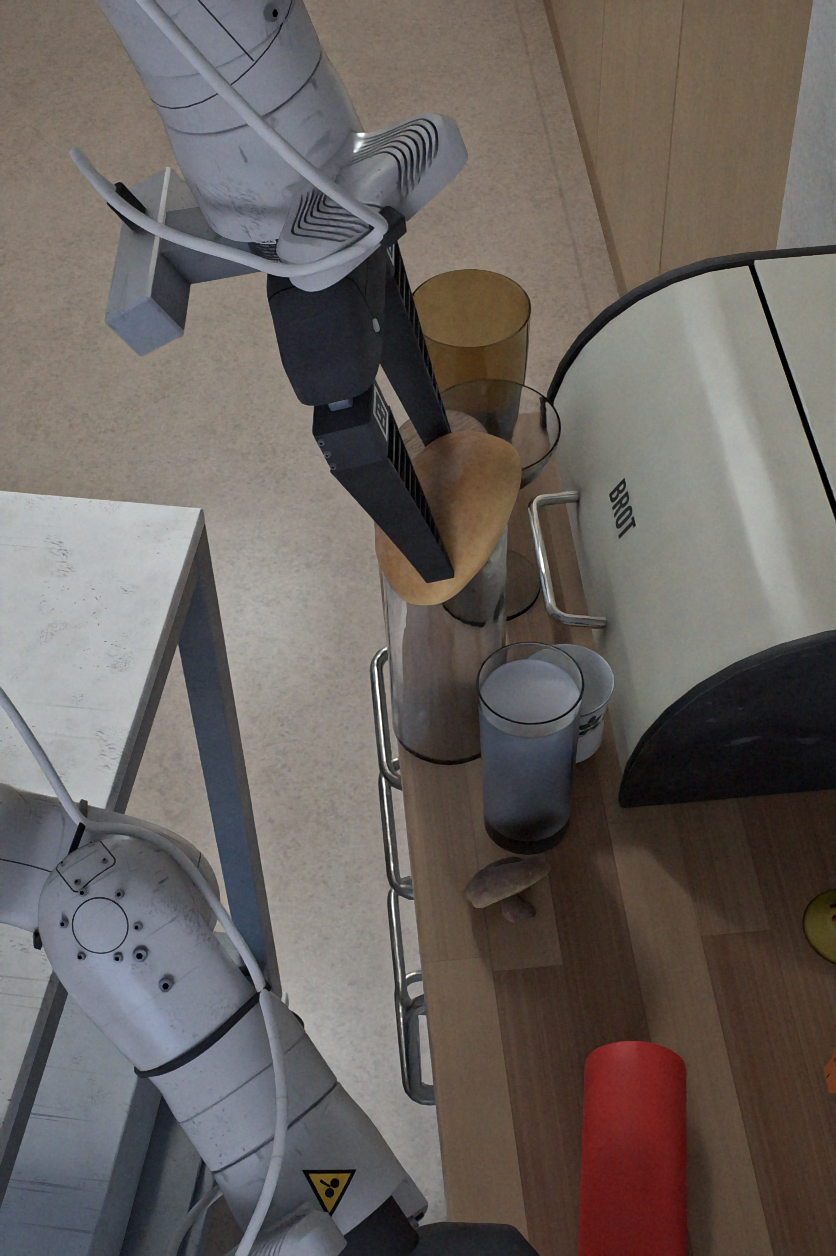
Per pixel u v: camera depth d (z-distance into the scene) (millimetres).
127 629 1320
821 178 1636
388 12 3420
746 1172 991
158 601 1338
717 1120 1011
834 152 1589
